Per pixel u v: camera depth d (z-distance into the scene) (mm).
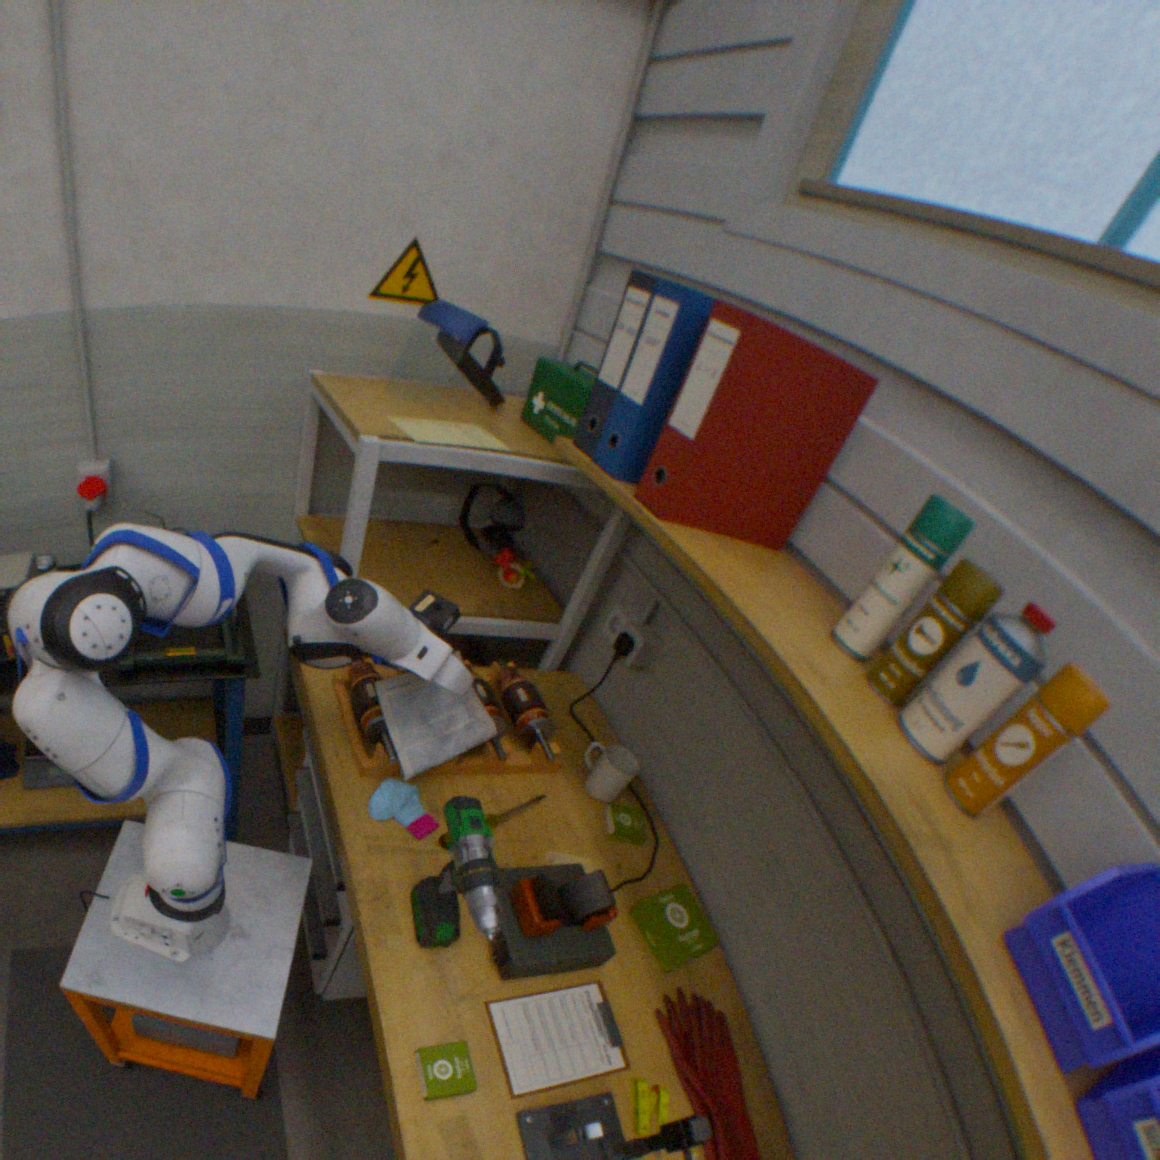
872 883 647
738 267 578
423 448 917
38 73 563
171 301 1027
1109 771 296
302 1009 1771
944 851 388
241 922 1155
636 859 1060
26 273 925
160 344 1114
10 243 860
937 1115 509
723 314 450
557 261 918
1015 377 275
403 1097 826
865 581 583
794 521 653
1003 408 304
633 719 1199
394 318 1078
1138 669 246
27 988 1768
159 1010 1058
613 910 870
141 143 715
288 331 1107
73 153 716
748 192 480
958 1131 462
